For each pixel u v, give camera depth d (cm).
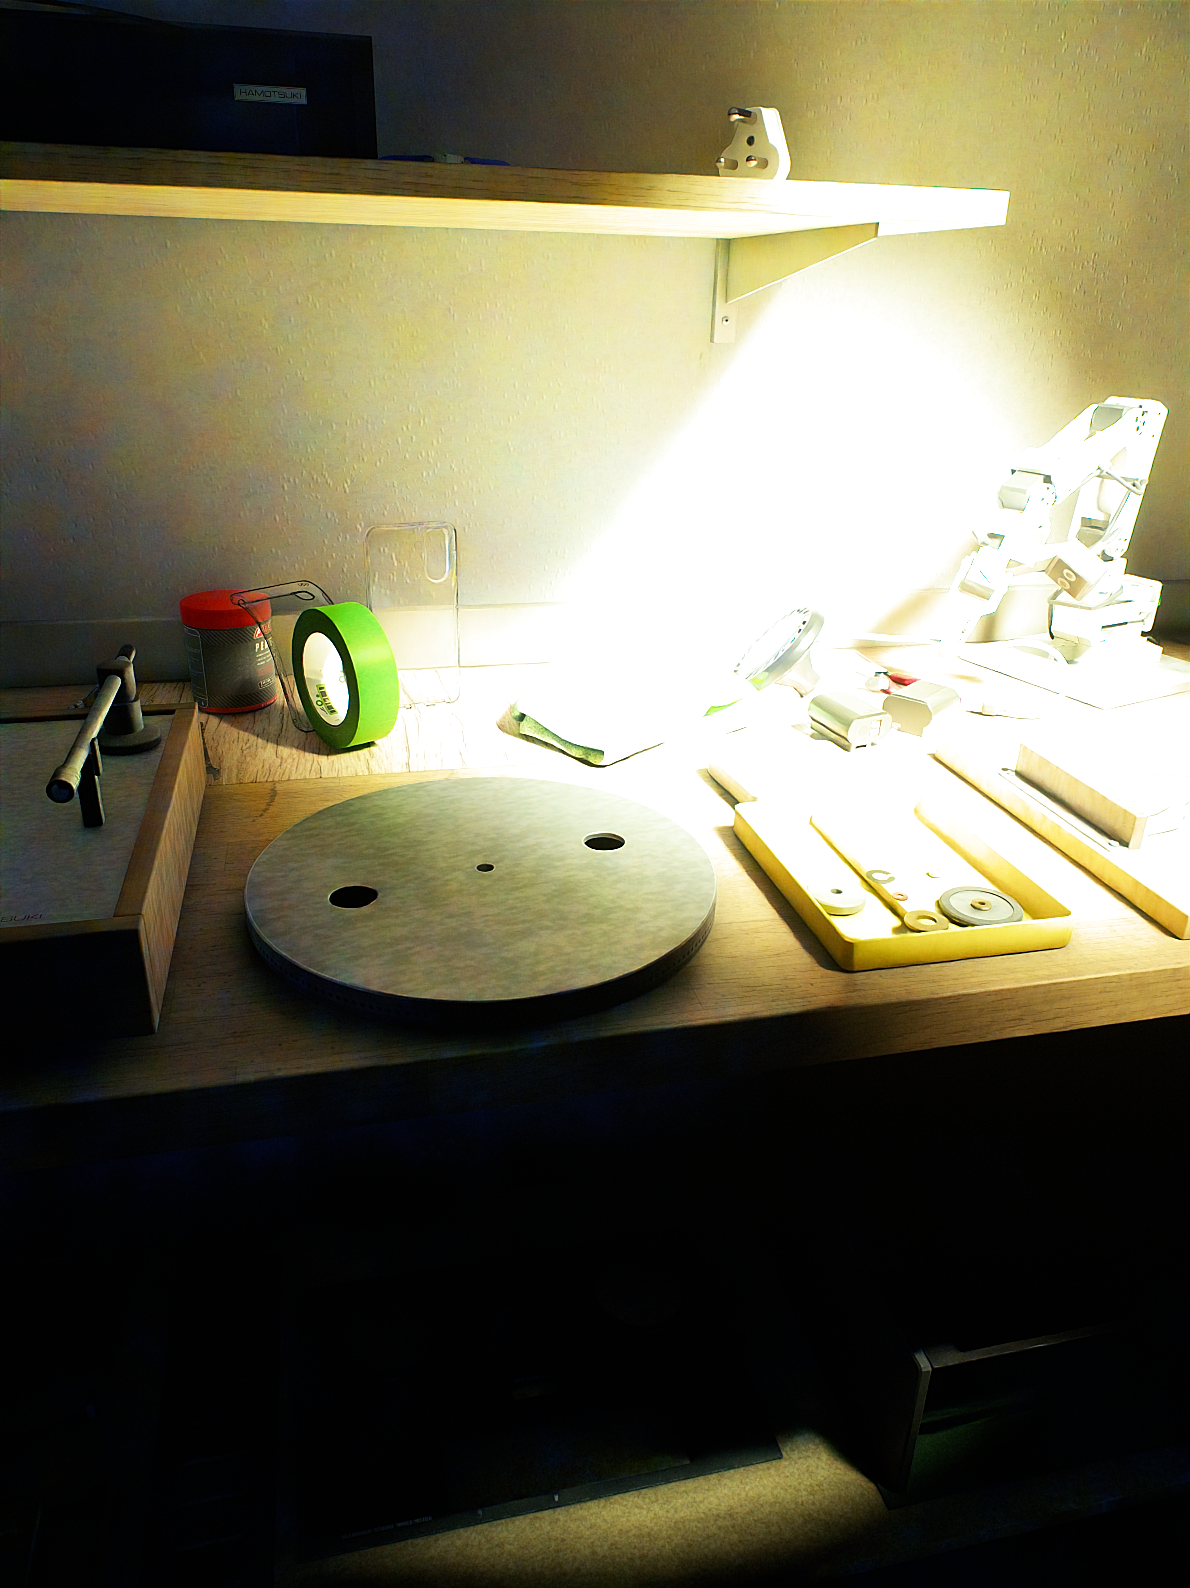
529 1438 107.6
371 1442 106.6
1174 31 106.4
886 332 111.6
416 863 70.2
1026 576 126.5
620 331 105.7
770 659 102.2
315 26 90.8
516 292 102.3
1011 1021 63.9
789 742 96.2
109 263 94.1
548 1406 110.5
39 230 92.0
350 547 108.0
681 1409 110.5
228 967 62.6
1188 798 82.9
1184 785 85.1
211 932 65.9
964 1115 126.8
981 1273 126.9
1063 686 100.8
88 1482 100.4
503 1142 142.0
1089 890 73.3
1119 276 114.9
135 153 63.3
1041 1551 112.8
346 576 109.0
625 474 111.3
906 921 66.4
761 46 98.8
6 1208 129.0
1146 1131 125.1
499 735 96.1
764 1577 96.5
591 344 105.6
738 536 116.7
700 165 101.6
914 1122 125.5
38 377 96.2
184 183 64.4
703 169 101.8
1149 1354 117.6
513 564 112.4
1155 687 109.0
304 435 103.0
